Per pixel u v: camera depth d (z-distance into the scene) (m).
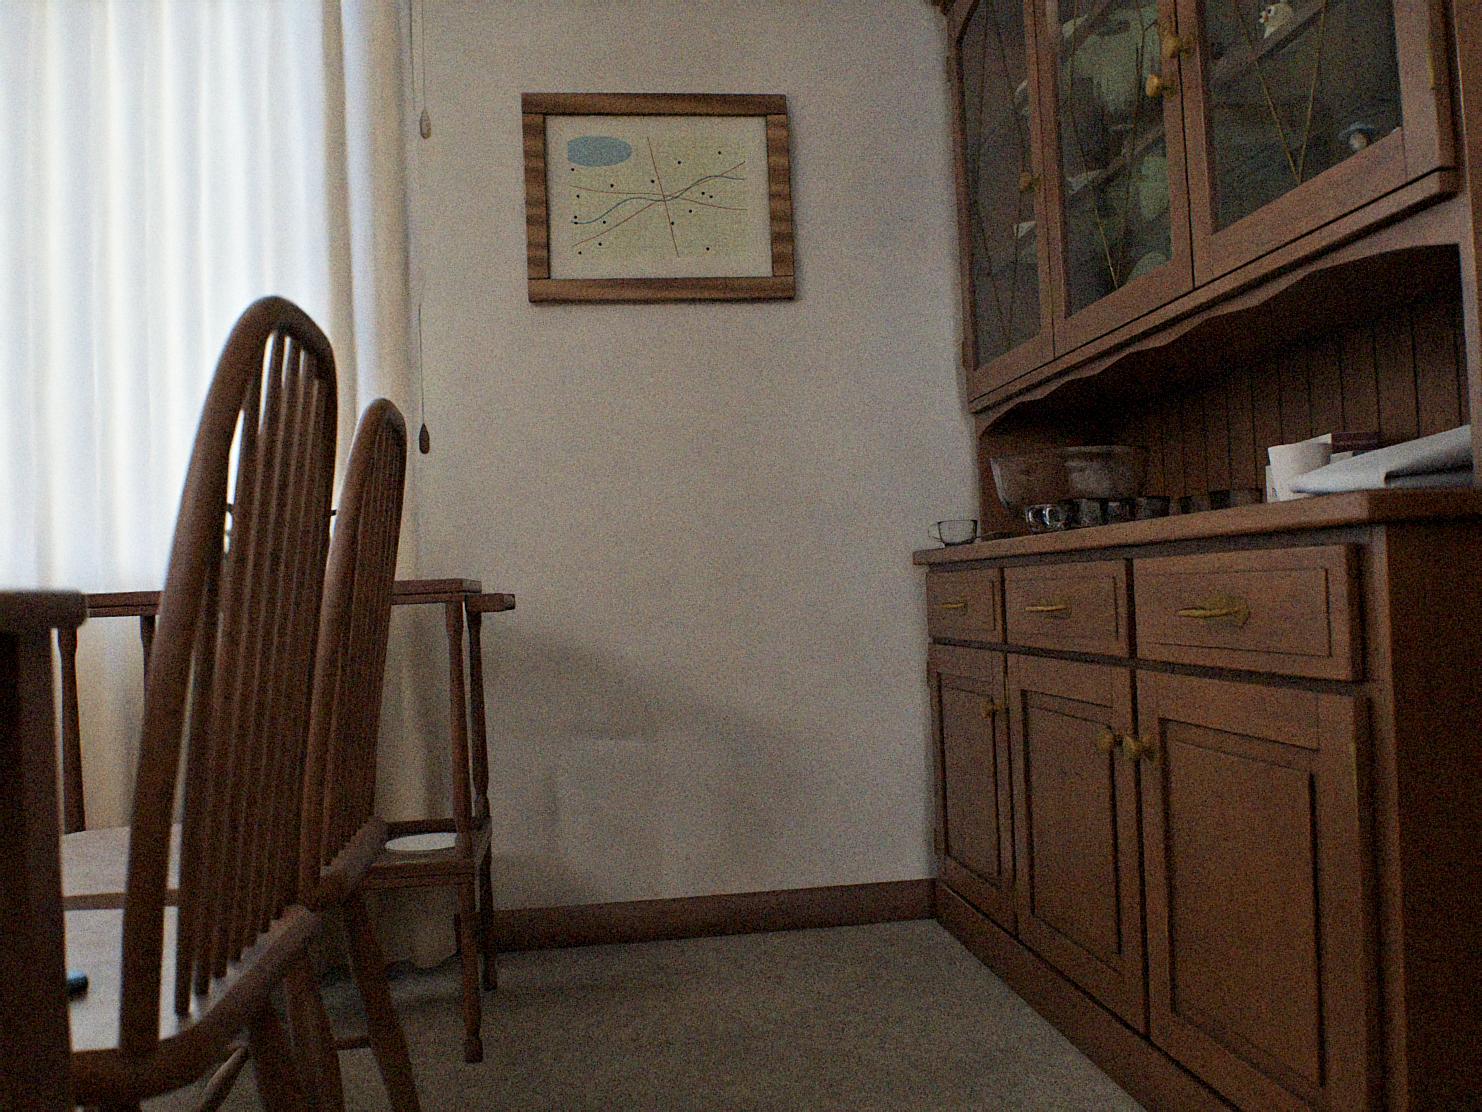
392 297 2.422
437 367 2.575
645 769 2.612
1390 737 1.135
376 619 1.469
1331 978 1.206
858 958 2.412
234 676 0.867
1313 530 1.246
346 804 1.375
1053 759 1.928
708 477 2.644
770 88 2.682
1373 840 1.161
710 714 2.632
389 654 2.470
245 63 2.457
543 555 2.595
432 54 2.589
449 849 2.129
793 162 2.684
